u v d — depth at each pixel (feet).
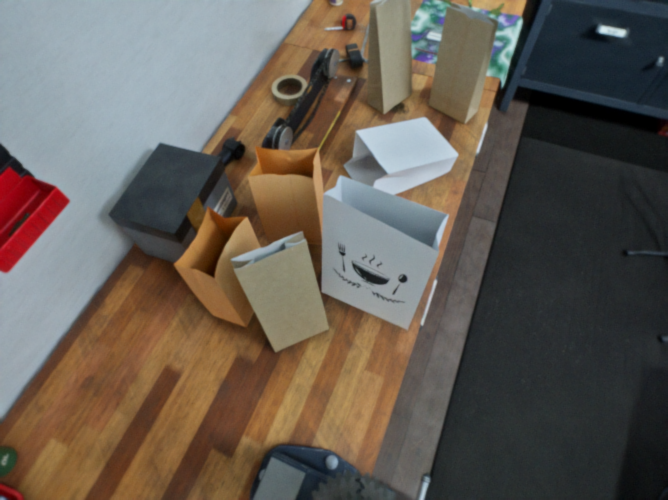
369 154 3.638
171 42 3.113
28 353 2.794
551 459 4.829
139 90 2.974
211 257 2.710
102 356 2.866
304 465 2.229
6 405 2.759
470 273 6.060
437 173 3.480
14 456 2.546
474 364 5.401
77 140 2.633
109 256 3.217
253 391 2.707
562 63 6.525
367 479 1.762
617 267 5.990
